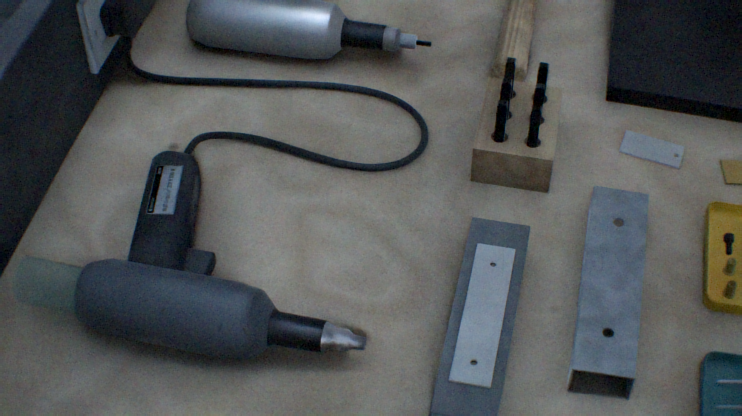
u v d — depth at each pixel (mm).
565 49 1149
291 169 1031
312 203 1001
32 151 968
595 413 845
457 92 1102
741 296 918
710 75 1090
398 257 957
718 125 1069
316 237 974
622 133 1061
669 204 996
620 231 934
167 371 877
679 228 976
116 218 991
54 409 851
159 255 901
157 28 1180
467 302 882
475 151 989
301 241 971
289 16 1099
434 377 872
